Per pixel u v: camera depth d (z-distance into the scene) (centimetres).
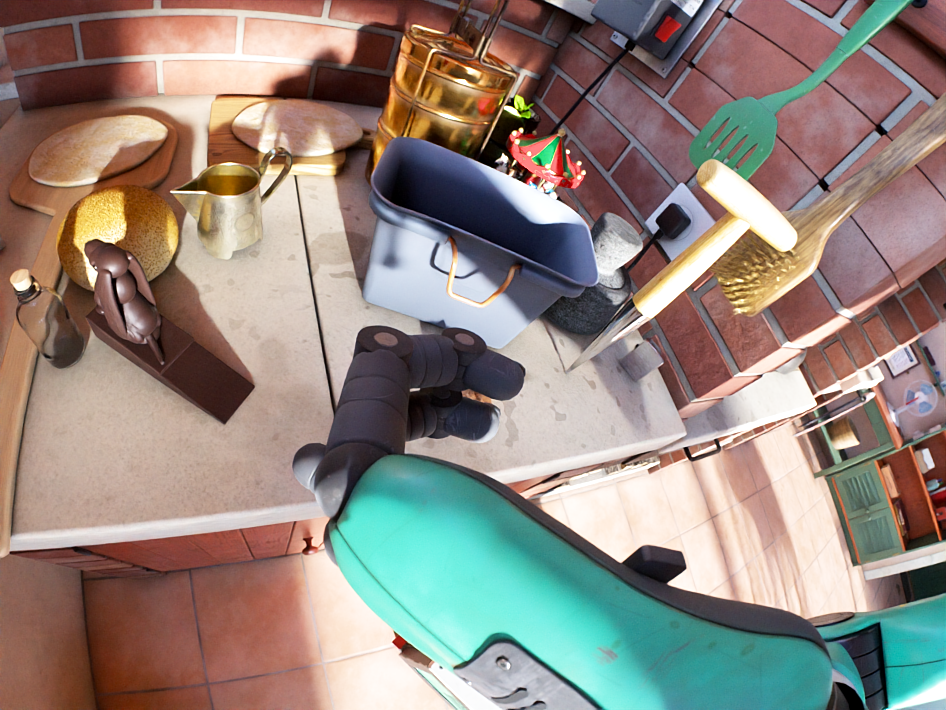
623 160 50.4
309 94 58.2
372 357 13.9
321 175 48.8
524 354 44.4
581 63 51.6
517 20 49.4
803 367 94.9
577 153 58.6
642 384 49.1
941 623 13.4
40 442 26.3
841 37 17.0
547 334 47.1
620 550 141.3
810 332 31.4
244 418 32.4
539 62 57.4
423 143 33.7
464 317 39.7
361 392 12.5
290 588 106.2
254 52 48.3
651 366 45.6
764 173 31.7
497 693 7.9
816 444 243.2
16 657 52.2
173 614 94.0
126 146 40.3
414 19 48.2
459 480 8.8
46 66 37.4
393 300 39.6
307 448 18.0
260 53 48.7
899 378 177.0
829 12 16.6
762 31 24.5
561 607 7.1
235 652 94.6
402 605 8.9
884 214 20.5
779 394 81.7
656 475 163.6
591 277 31.8
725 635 6.1
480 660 7.6
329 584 109.6
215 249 37.5
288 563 108.9
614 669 6.4
